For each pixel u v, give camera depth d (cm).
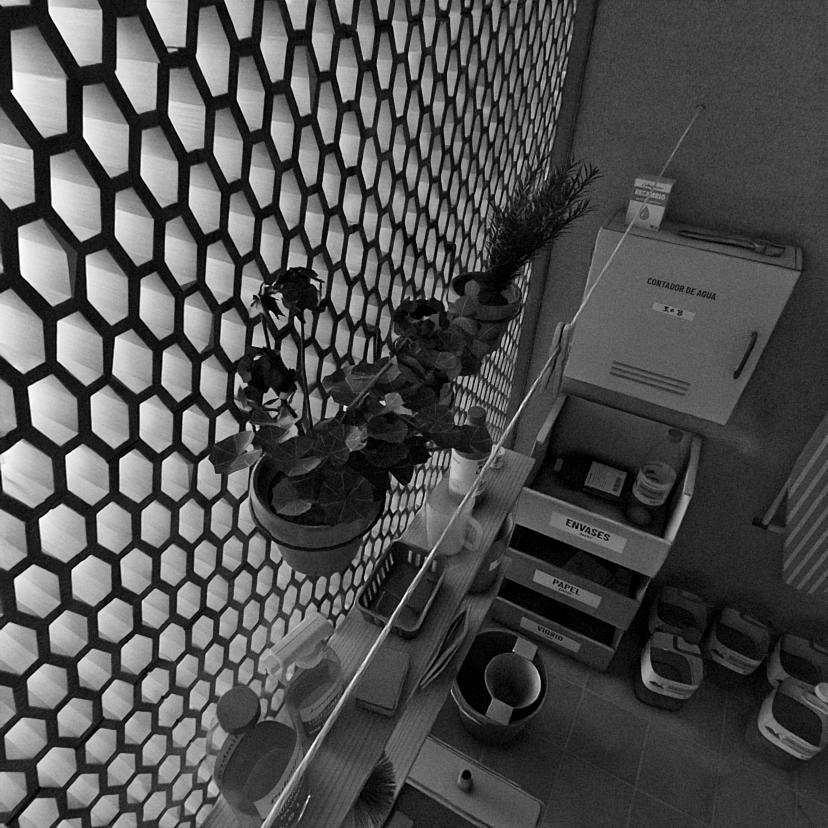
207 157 40.0
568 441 174.4
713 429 150.3
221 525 58.3
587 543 152.3
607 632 193.7
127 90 35.8
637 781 159.2
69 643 45.0
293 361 58.7
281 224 49.4
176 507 49.2
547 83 100.9
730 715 173.6
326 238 56.1
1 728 40.0
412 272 76.2
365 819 96.3
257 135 43.5
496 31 74.6
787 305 124.7
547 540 185.5
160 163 38.7
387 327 75.7
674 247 116.5
